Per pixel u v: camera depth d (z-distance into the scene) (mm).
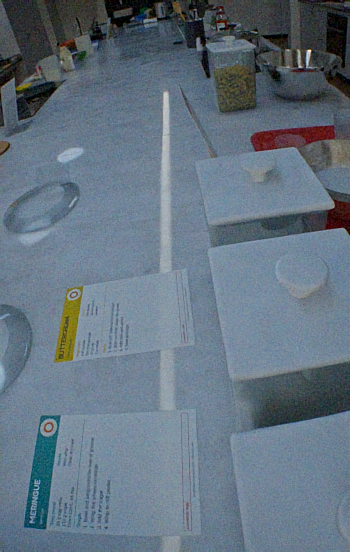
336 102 966
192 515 325
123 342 488
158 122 1014
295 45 4706
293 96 983
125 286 561
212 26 2296
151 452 378
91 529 325
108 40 2713
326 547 140
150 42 2187
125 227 669
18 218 769
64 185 834
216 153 749
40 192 835
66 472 372
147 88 1303
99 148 951
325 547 140
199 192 711
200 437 383
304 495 159
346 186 591
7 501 352
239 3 5355
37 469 377
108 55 2080
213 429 387
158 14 3242
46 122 1238
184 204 690
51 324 533
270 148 790
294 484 164
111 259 613
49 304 563
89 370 466
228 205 331
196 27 1693
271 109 970
